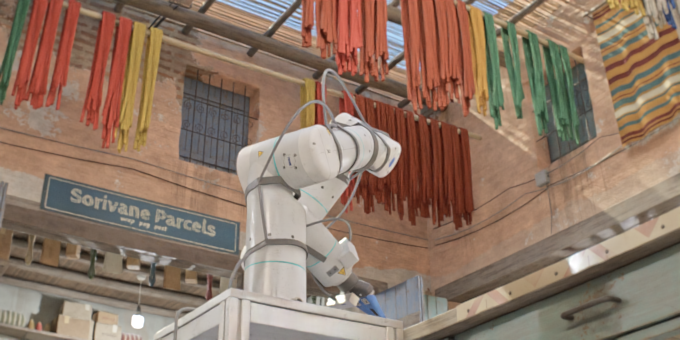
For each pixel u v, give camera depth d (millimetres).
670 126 5123
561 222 5777
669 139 5107
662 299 1372
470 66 5128
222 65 6615
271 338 1600
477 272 6404
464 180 6538
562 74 5665
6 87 4652
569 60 5794
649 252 1420
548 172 5977
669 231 1341
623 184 5361
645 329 1400
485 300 1703
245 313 1373
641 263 1434
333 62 6750
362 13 4842
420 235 7052
